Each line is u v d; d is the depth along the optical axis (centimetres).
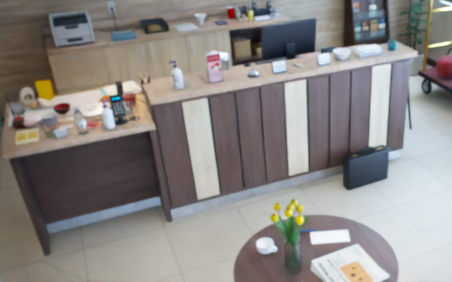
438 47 705.0
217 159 413.9
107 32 560.5
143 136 404.0
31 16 535.0
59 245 395.7
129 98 367.2
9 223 419.6
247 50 613.0
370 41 700.6
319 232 288.2
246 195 446.8
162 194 405.6
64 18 532.7
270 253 273.4
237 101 398.2
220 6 615.9
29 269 373.1
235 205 440.6
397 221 420.6
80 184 398.9
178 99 370.5
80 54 524.5
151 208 436.9
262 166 436.7
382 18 704.9
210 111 393.7
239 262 267.4
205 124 395.0
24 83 560.9
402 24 747.8
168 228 413.6
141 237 403.8
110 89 418.8
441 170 488.4
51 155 378.9
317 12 678.6
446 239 400.8
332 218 299.6
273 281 255.5
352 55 440.2
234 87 385.8
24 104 398.5
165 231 410.2
